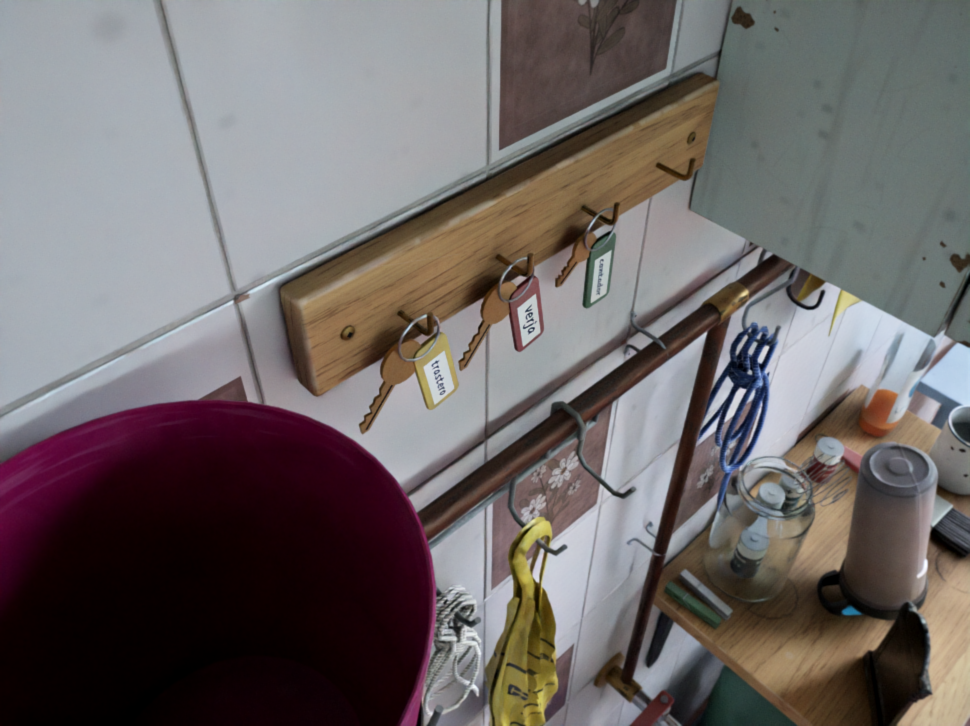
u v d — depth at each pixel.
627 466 0.796
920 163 0.469
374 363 0.455
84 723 0.365
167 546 0.372
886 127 0.474
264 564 0.388
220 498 0.363
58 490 0.331
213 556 0.383
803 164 0.523
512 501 0.613
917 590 0.950
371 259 0.389
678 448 0.790
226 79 0.310
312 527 0.364
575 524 0.786
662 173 0.522
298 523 0.366
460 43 0.378
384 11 0.342
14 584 0.329
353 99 0.354
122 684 0.380
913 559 0.908
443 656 0.595
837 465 1.134
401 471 0.530
